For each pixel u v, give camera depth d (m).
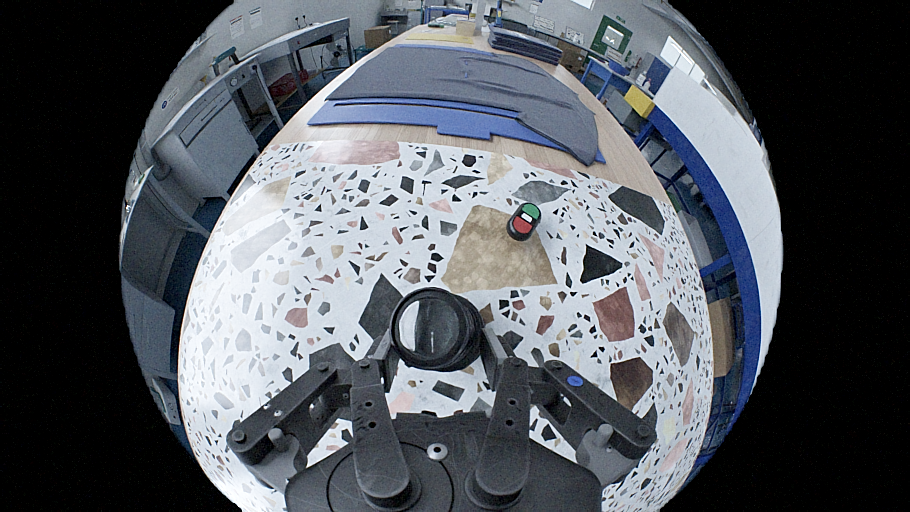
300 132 0.294
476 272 0.210
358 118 0.307
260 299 0.168
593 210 0.273
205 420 0.085
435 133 0.311
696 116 0.681
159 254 0.653
